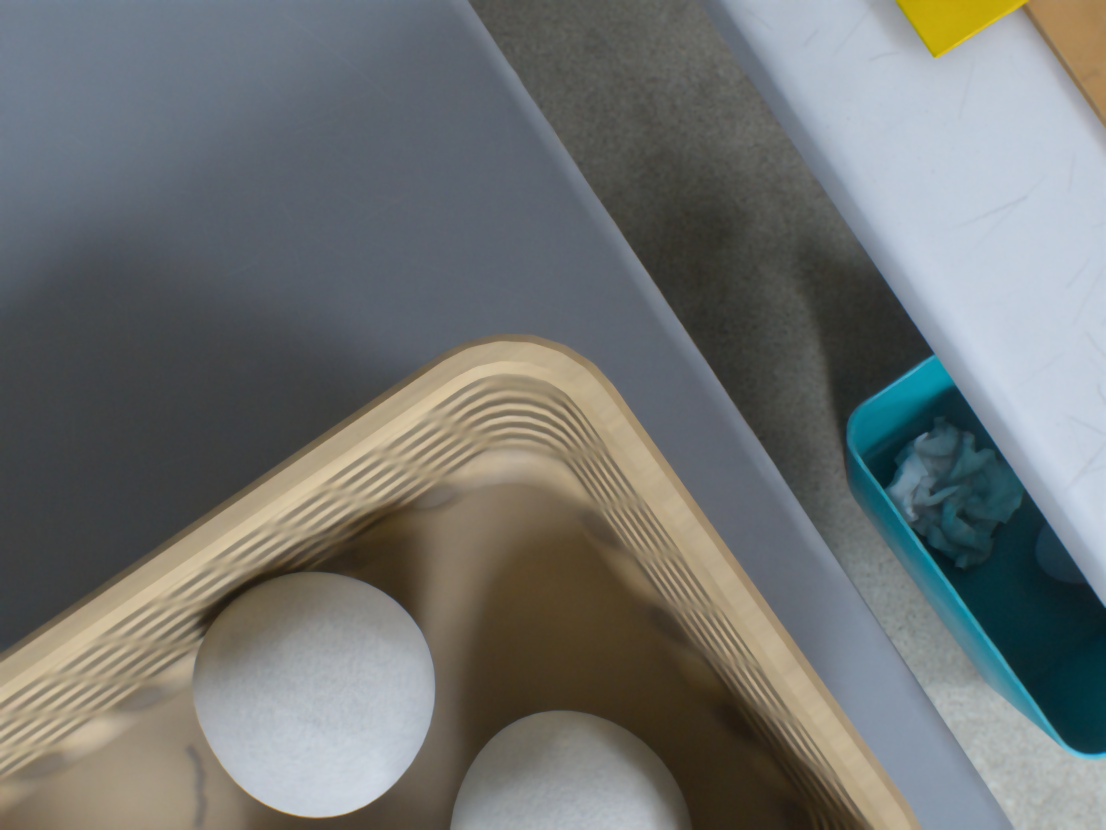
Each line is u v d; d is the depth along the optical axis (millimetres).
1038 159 730
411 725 584
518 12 1661
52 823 631
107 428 648
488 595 635
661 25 1657
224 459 647
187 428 648
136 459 647
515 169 653
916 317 754
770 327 1633
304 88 657
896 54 735
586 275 649
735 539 640
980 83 733
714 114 1649
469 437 609
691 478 642
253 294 651
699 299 1636
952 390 1601
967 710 1601
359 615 583
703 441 643
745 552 640
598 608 633
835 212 1640
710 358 1632
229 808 631
